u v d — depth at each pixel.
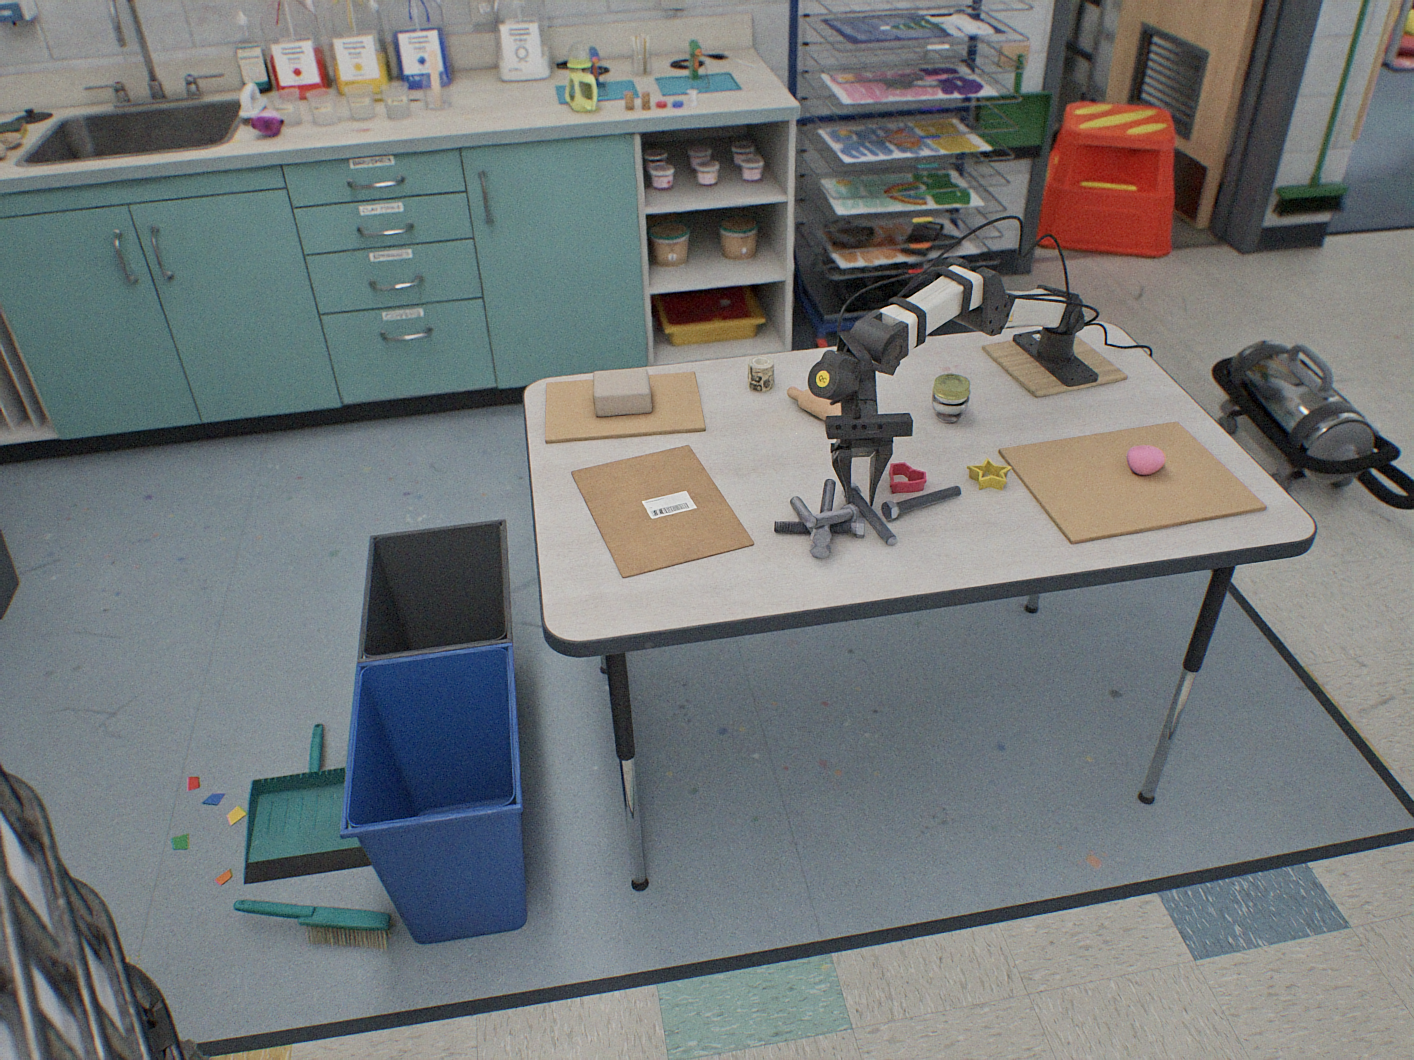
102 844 2.123
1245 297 3.857
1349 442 2.757
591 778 2.231
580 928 1.961
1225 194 4.160
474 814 1.696
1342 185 3.969
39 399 3.044
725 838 2.107
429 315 3.085
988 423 1.942
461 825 1.722
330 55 3.163
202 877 2.060
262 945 1.944
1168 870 2.020
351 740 1.819
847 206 3.359
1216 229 4.247
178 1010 1.847
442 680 2.004
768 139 3.227
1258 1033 1.767
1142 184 4.058
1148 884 1.996
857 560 1.652
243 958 1.924
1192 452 1.840
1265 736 2.268
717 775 2.229
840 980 1.869
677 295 3.577
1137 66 4.527
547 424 1.958
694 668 2.472
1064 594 2.636
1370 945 1.883
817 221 3.781
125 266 2.809
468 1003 1.849
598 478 1.832
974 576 1.616
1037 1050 1.760
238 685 2.462
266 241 2.879
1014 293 1.891
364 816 1.785
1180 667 2.433
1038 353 2.081
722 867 2.056
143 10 3.034
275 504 3.009
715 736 2.312
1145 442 1.867
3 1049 0.842
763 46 3.398
